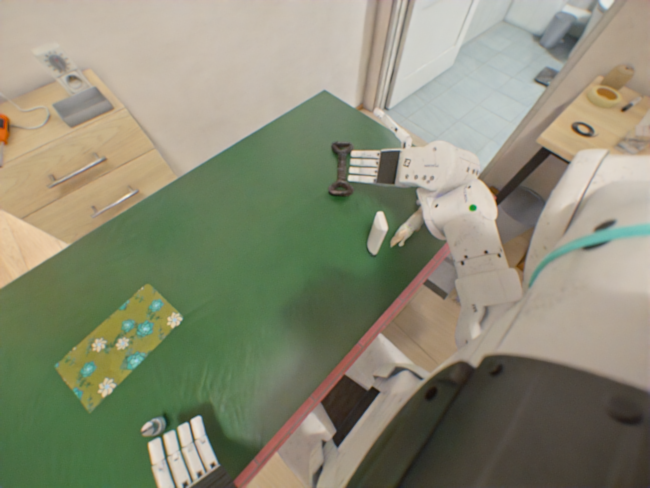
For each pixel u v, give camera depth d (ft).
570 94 3.719
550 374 0.230
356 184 2.434
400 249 2.134
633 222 0.311
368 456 0.394
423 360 4.078
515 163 4.892
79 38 2.580
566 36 8.740
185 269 2.027
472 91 7.224
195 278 1.995
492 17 8.496
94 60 2.764
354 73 5.751
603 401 0.193
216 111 4.121
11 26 2.244
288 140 2.683
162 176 3.135
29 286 1.945
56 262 2.036
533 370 0.243
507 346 0.318
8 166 2.114
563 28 7.773
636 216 0.315
